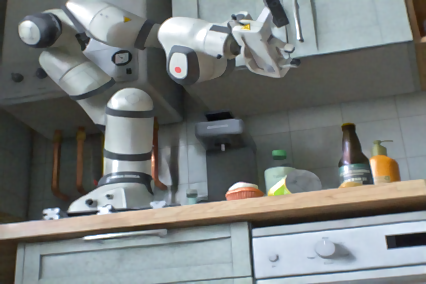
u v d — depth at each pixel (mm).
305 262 1427
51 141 2421
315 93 2144
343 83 2087
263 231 1487
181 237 1522
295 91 2126
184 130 2305
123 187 1732
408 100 2150
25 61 2191
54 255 1590
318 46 1929
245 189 1549
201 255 1501
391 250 1393
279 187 1530
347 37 1918
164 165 2267
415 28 1899
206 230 1515
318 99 2184
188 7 2104
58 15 1831
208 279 1466
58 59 1893
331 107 2206
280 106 2222
